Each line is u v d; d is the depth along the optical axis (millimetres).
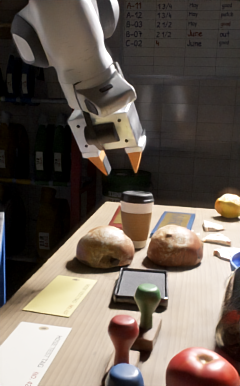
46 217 2609
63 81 670
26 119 2946
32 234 3095
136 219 838
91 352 492
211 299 642
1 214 1077
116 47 2757
